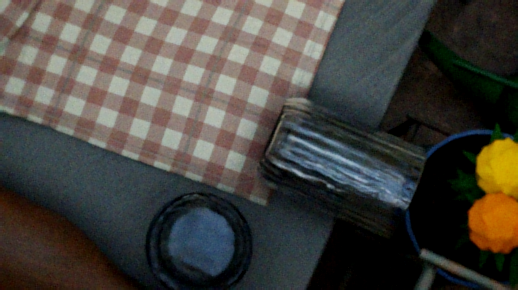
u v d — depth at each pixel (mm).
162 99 874
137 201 870
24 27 874
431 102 1627
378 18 883
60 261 804
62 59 874
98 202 869
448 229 1127
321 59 880
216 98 875
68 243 811
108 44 876
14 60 872
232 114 875
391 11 884
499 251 898
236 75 877
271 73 877
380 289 1609
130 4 878
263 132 874
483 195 979
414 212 1130
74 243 815
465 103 1628
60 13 876
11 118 871
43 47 874
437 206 1129
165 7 879
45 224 813
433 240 1128
